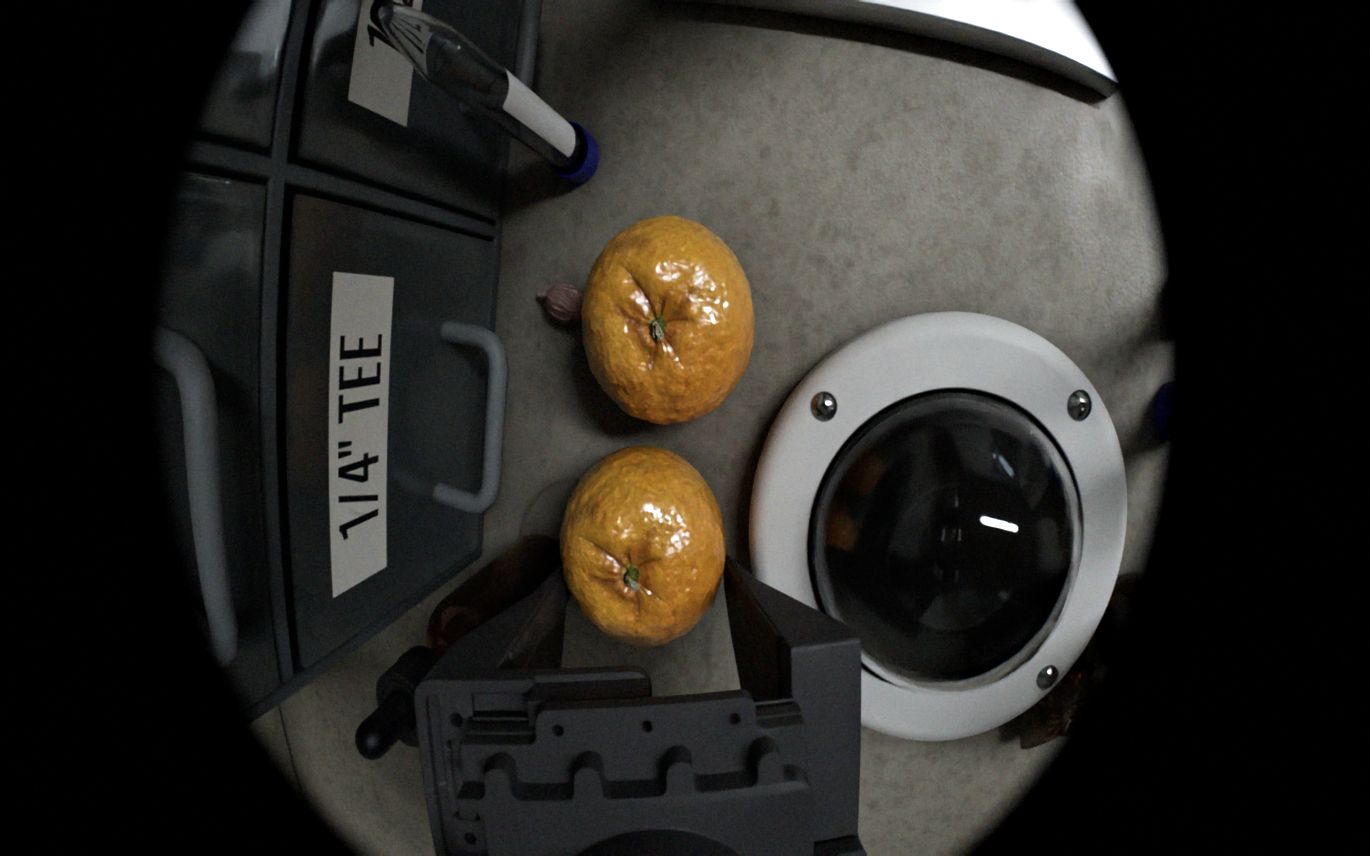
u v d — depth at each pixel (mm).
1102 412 147
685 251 151
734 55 192
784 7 180
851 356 172
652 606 161
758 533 186
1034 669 157
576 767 91
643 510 162
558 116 179
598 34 208
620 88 207
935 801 188
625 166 209
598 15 207
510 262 228
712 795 89
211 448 82
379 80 143
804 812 90
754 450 201
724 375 159
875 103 178
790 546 182
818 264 189
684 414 165
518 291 228
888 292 182
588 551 164
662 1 198
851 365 171
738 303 157
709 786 91
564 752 94
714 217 199
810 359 192
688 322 152
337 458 148
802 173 188
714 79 195
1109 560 147
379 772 291
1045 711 162
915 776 190
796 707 102
